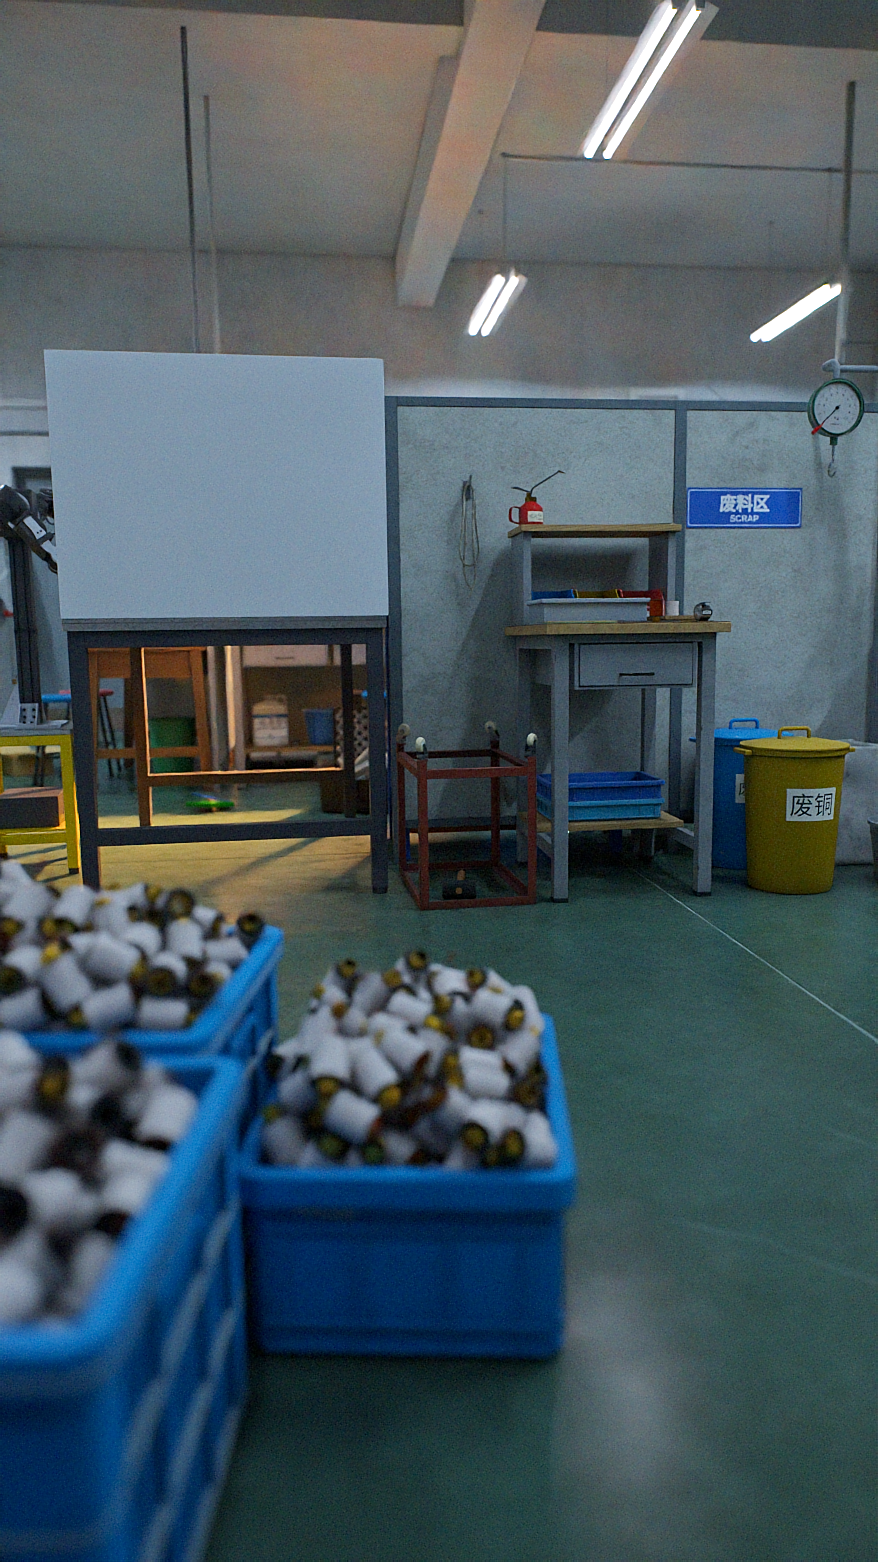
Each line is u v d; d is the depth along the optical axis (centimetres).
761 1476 93.0
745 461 344.5
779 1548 85.6
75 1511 61.1
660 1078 176.9
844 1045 189.9
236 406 281.7
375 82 578.2
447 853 364.8
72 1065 93.4
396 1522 88.7
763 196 735.9
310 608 292.0
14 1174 75.7
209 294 828.7
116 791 529.1
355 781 447.3
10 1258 68.2
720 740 327.6
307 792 516.3
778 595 352.2
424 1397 103.2
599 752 351.9
